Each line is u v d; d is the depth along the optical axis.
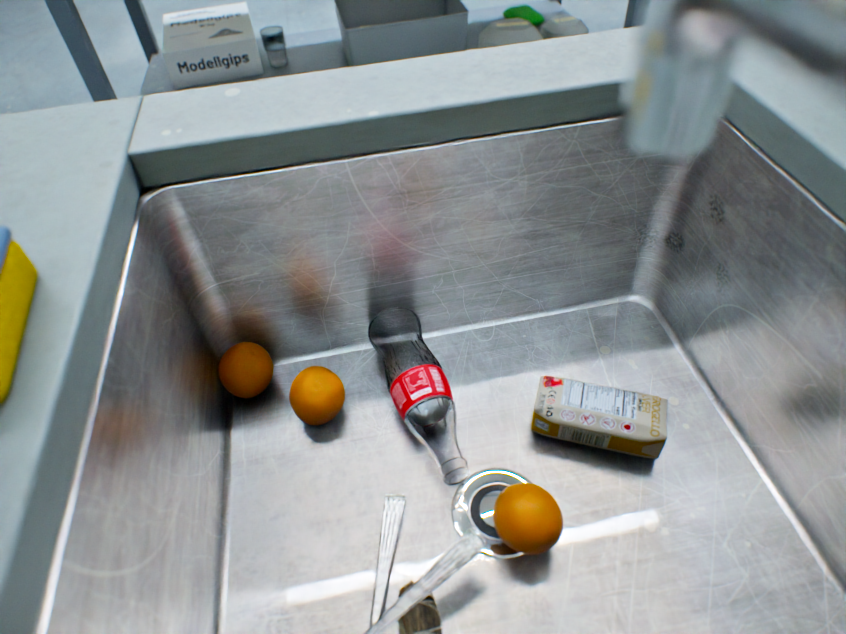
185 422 0.433
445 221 0.509
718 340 0.514
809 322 0.405
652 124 0.129
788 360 0.432
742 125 0.438
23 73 2.723
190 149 0.421
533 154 0.477
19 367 0.282
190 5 3.222
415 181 0.474
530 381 0.557
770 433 0.467
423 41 1.928
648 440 0.470
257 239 0.485
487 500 0.475
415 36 1.911
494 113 0.446
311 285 0.531
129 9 2.112
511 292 0.587
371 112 0.434
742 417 0.500
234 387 0.533
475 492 0.484
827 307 0.387
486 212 0.510
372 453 0.514
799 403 0.429
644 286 0.611
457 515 0.470
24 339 0.294
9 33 3.079
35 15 3.244
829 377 0.396
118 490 0.311
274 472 0.507
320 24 2.935
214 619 0.421
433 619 0.398
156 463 0.367
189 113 0.448
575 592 0.427
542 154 0.479
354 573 0.445
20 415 0.262
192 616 0.381
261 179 0.447
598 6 2.888
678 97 0.123
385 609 0.426
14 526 0.227
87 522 0.275
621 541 0.450
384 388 0.561
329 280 0.531
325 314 0.560
